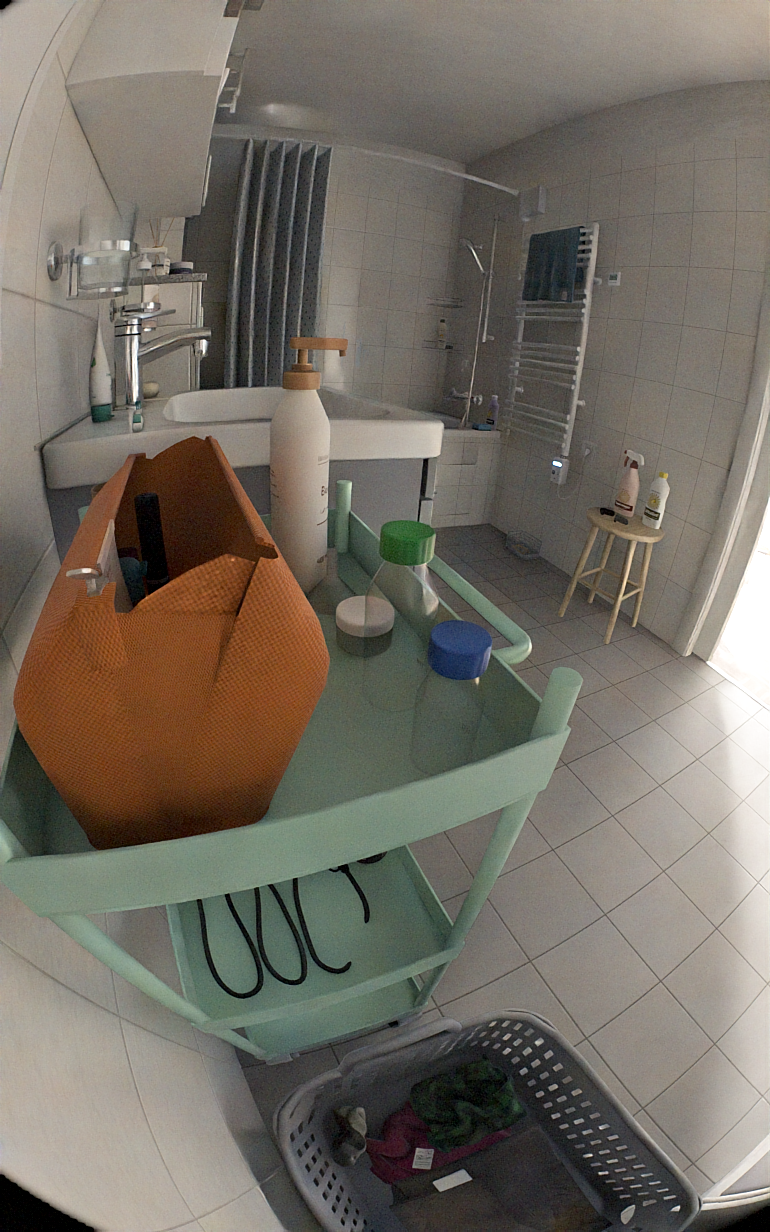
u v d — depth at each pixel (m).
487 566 2.242
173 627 0.139
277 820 0.158
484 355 2.555
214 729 0.163
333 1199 0.199
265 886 0.437
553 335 2.024
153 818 0.168
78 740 0.136
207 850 0.149
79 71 0.149
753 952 0.615
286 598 0.155
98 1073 0.134
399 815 0.187
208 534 0.362
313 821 0.165
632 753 1.196
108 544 0.159
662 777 1.111
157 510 0.247
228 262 2.068
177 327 0.843
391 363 2.794
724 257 1.126
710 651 1.595
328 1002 0.320
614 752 1.200
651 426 1.649
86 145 0.288
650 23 0.524
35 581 0.333
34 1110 0.057
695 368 1.397
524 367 2.150
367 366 2.740
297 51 0.979
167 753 0.159
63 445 0.352
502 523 2.688
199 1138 0.178
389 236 2.350
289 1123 0.273
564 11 0.606
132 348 0.540
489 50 0.959
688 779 1.099
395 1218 0.210
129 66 0.173
